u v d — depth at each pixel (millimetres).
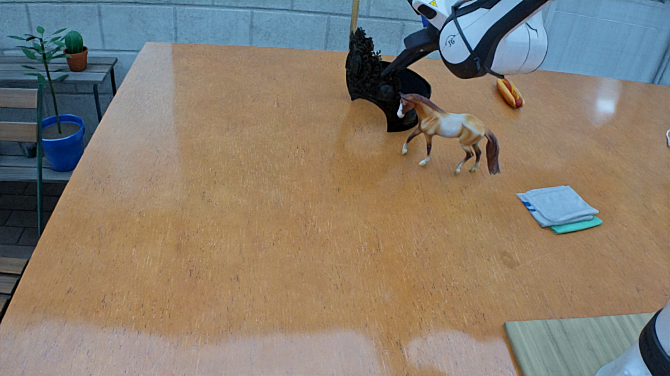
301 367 628
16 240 1851
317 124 1114
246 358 629
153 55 1317
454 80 1395
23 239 1859
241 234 810
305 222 851
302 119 1124
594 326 715
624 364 566
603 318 730
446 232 871
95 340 618
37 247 729
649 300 784
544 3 594
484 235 875
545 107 1332
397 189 955
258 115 1117
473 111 1255
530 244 869
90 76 1722
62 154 1657
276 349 646
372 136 1099
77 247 742
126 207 828
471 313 730
